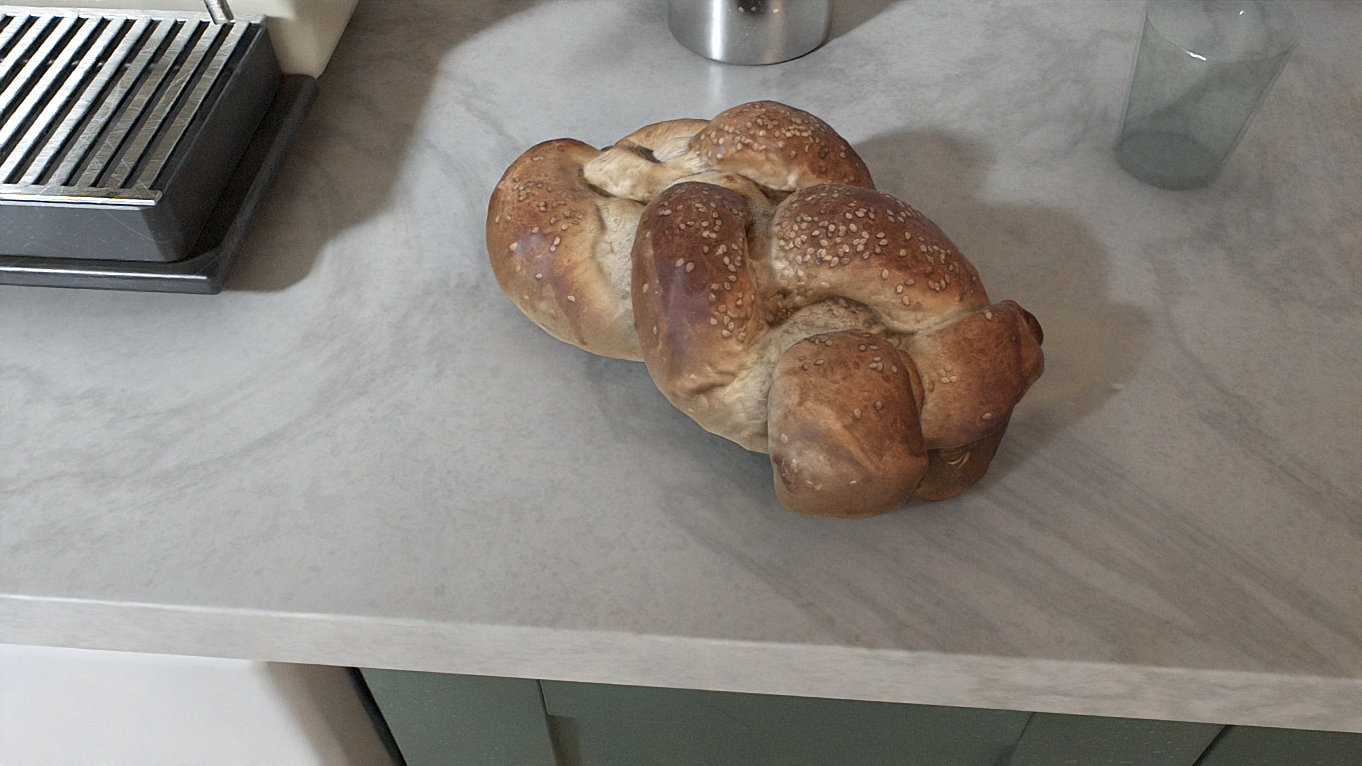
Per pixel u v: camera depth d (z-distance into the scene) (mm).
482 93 552
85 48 514
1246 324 443
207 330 447
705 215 376
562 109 542
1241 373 427
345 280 465
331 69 567
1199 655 350
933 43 577
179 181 427
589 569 373
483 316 451
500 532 383
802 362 352
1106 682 355
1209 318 446
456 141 527
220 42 507
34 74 468
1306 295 454
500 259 419
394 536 382
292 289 462
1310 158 512
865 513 355
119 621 375
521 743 478
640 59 570
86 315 454
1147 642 353
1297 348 435
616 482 396
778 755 487
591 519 386
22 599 369
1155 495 390
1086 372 428
